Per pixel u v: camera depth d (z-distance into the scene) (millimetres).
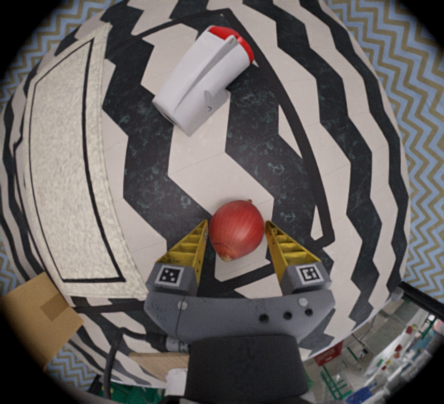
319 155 235
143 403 583
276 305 71
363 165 246
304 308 67
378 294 300
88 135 193
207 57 114
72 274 211
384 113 242
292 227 242
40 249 200
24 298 109
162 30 185
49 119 173
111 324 234
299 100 223
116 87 193
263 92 218
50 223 196
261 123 222
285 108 223
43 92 158
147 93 201
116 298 229
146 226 222
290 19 201
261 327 59
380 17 108
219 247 164
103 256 215
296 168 233
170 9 177
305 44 212
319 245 250
